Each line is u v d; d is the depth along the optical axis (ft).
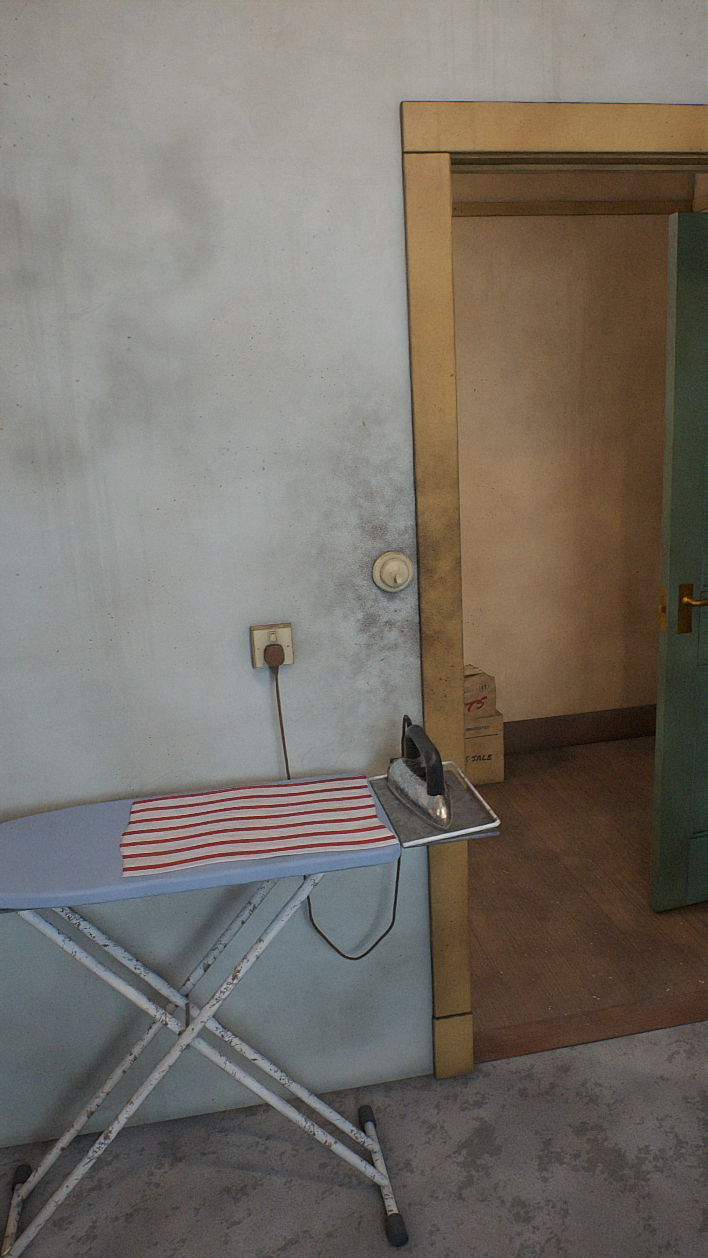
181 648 5.922
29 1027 6.355
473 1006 7.844
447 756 6.386
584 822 11.140
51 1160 5.872
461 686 6.281
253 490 5.770
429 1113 6.666
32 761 5.916
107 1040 6.490
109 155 5.172
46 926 5.075
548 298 12.047
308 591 5.989
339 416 5.760
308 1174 6.178
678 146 5.689
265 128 5.289
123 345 5.428
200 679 5.994
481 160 5.611
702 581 8.326
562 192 11.756
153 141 5.197
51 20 4.958
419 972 6.832
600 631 13.325
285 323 5.568
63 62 5.018
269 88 5.242
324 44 5.239
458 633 6.185
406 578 5.967
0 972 6.218
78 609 5.743
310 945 6.608
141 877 4.746
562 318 12.144
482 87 5.452
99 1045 6.488
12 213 5.151
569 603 13.131
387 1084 6.983
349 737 6.282
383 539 5.999
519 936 8.840
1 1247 5.713
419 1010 6.913
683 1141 6.257
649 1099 6.663
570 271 12.016
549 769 12.801
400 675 6.244
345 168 5.421
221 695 6.046
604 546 13.024
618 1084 6.833
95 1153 5.357
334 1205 5.918
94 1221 5.882
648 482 12.918
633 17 5.513
